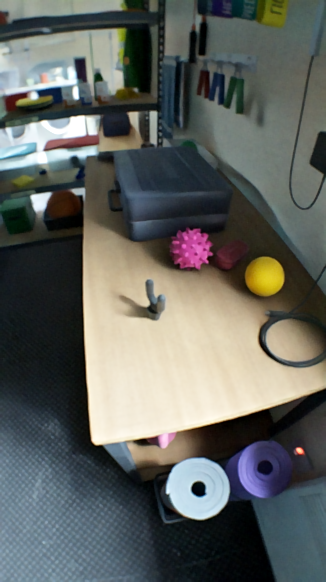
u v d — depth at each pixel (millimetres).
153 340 370
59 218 1725
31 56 2825
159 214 481
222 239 529
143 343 366
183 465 435
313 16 321
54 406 1116
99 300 418
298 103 439
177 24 938
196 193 465
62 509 827
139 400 311
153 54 1438
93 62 3081
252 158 660
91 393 316
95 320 392
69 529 778
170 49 1106
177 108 1028
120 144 2028
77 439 1022
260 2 347
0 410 1083
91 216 584
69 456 971
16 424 1046
